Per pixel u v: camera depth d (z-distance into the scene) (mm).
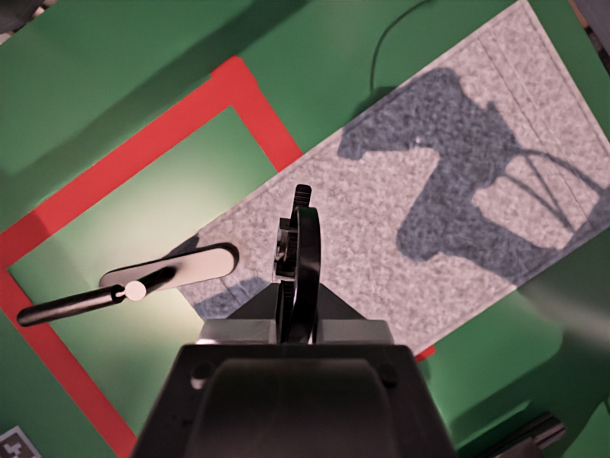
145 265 327
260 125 328
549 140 328
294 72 323
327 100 326
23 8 304
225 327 91
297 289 94
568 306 352
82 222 337
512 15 315
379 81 324
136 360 354
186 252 337
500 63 319
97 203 335
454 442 369
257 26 318
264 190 331
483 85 322
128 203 335
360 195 332
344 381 51
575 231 339
